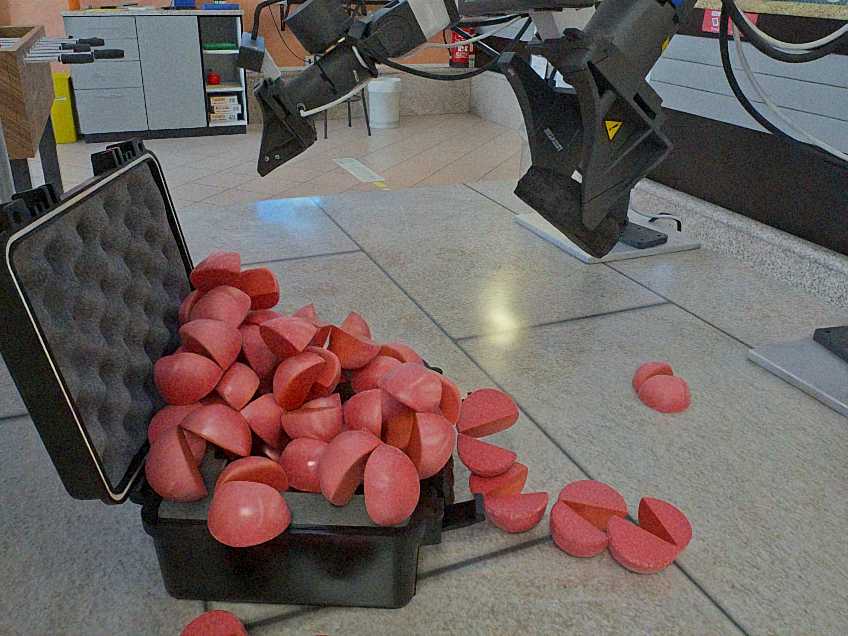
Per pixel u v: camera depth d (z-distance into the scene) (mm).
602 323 858
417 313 870
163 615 450
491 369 750
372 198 1316
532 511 508
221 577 447
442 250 1074
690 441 639
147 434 480
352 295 915
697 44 2498
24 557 490
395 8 907
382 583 445
